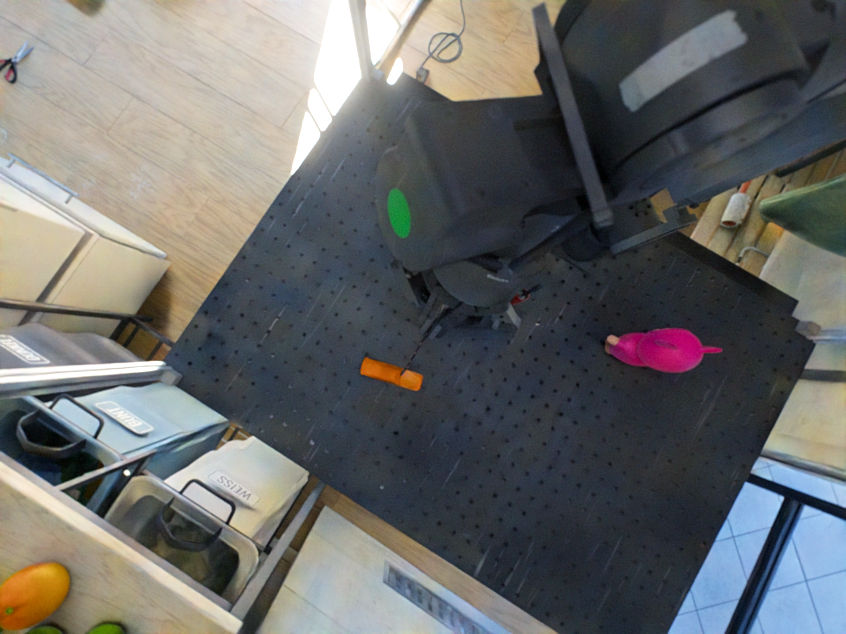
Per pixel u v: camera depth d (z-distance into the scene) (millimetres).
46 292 1011
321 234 581
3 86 1452
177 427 884
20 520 442
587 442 553
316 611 845
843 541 1306
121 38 1476
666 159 117
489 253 241
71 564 438
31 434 725
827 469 911
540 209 186
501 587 532
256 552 622
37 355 814
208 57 1470
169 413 933
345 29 1487
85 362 885
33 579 397
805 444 972
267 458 1000
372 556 1181
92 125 1439
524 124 159
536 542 538
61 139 1432
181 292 1376
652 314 573
